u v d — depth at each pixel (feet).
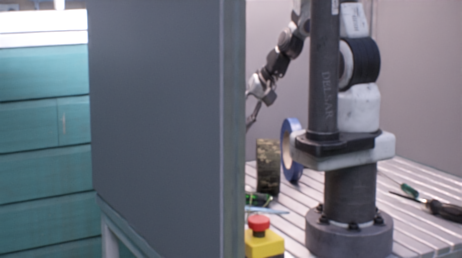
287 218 4.607
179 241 3.761
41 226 6.289
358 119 3.862
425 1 5.691
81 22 6.174
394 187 5.256
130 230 4.558
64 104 6.217
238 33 3.177
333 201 4.001
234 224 3.366
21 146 6.084
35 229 6.266
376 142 3.892
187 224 3.642
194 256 3.594
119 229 4.875
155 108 3.917
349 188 3.937
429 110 5.754
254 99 5.861
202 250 3.497
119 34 4.370
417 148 5.920
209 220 3.391
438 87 5.641
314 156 3.643
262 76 4.842
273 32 5.854
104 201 5.058
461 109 5.440
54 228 6.353
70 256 6.474
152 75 3.916
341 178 3.944
